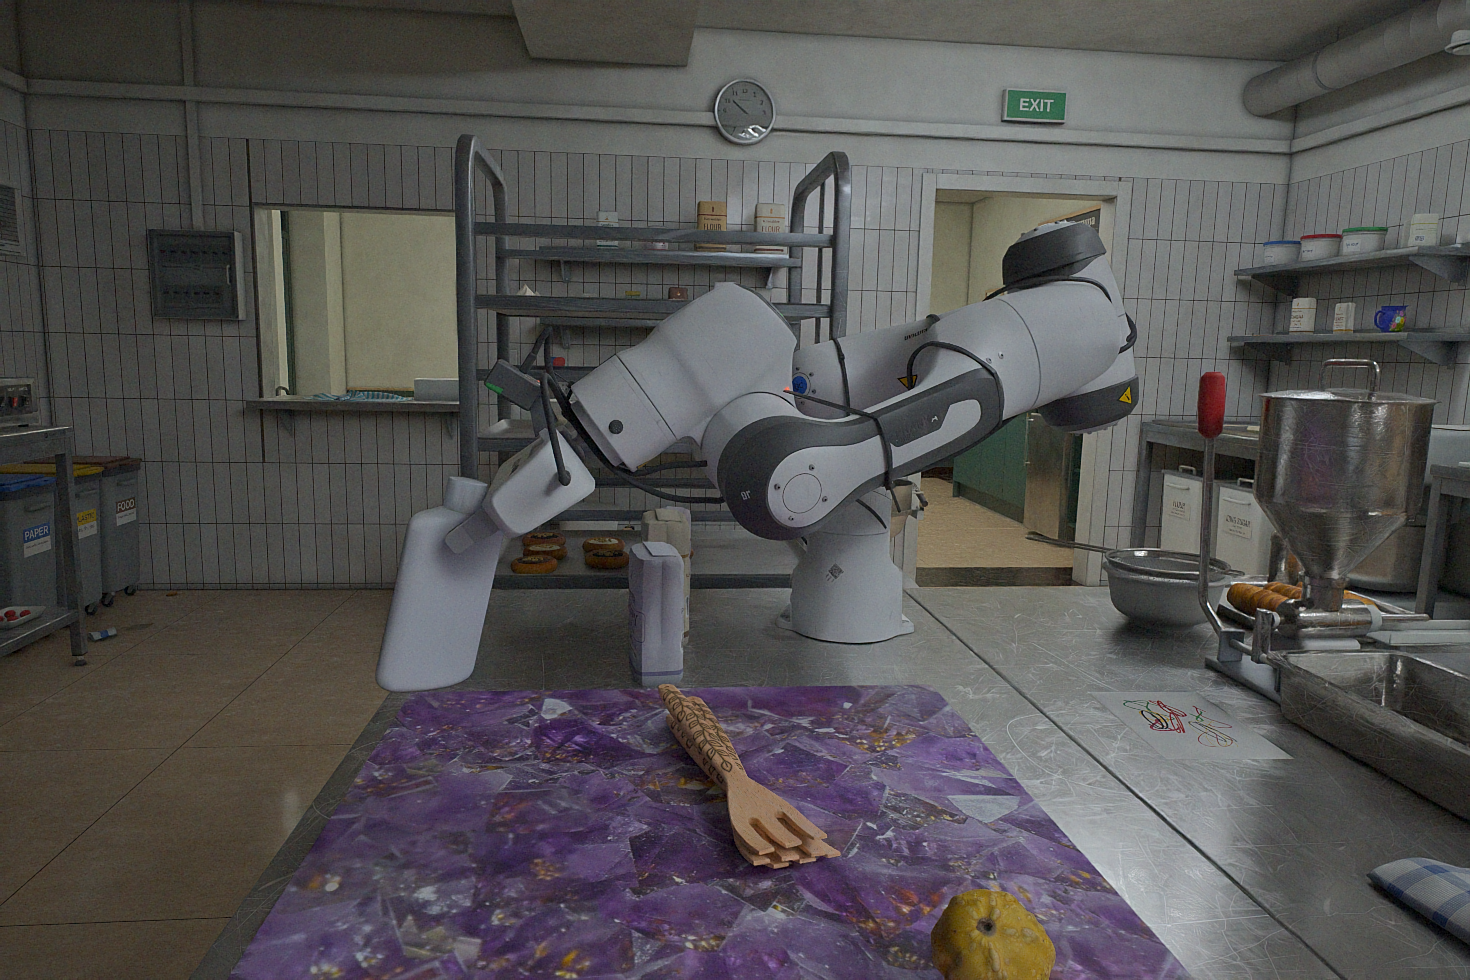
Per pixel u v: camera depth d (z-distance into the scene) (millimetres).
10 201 4037
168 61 4325
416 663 759
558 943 597
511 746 889
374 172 4486
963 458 8075
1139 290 4959
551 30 4083
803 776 840
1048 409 985
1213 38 4530
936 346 825
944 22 4395
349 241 8982
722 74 4583
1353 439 1006
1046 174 4818
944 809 784
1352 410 1004
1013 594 1512
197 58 4336
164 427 4561
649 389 751
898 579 1274
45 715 3094
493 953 585
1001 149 4776
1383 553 3433
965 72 4701
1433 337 3849
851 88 4656
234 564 4692
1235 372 5082
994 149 4773
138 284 4453
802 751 892
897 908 643
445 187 4528
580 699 1012
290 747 2893
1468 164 3892
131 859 2252
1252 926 636
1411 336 3839
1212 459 1188
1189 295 4991
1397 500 1010
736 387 777
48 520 3810
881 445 753
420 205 4529
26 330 4312
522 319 4657
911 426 762
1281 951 609
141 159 4374
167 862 2242
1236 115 4874
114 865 2224
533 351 776
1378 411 996
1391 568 3427
